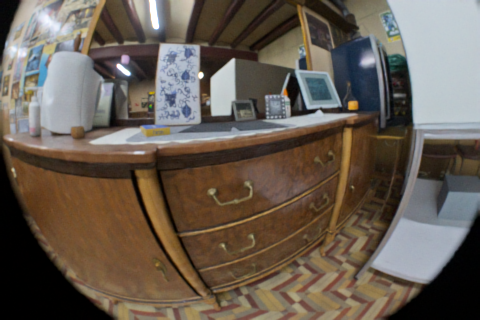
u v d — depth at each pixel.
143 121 0.526
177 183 0.246
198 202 0.262
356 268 0.284
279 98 0.733
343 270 0.315
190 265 0.201
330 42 1.376
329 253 0.495
